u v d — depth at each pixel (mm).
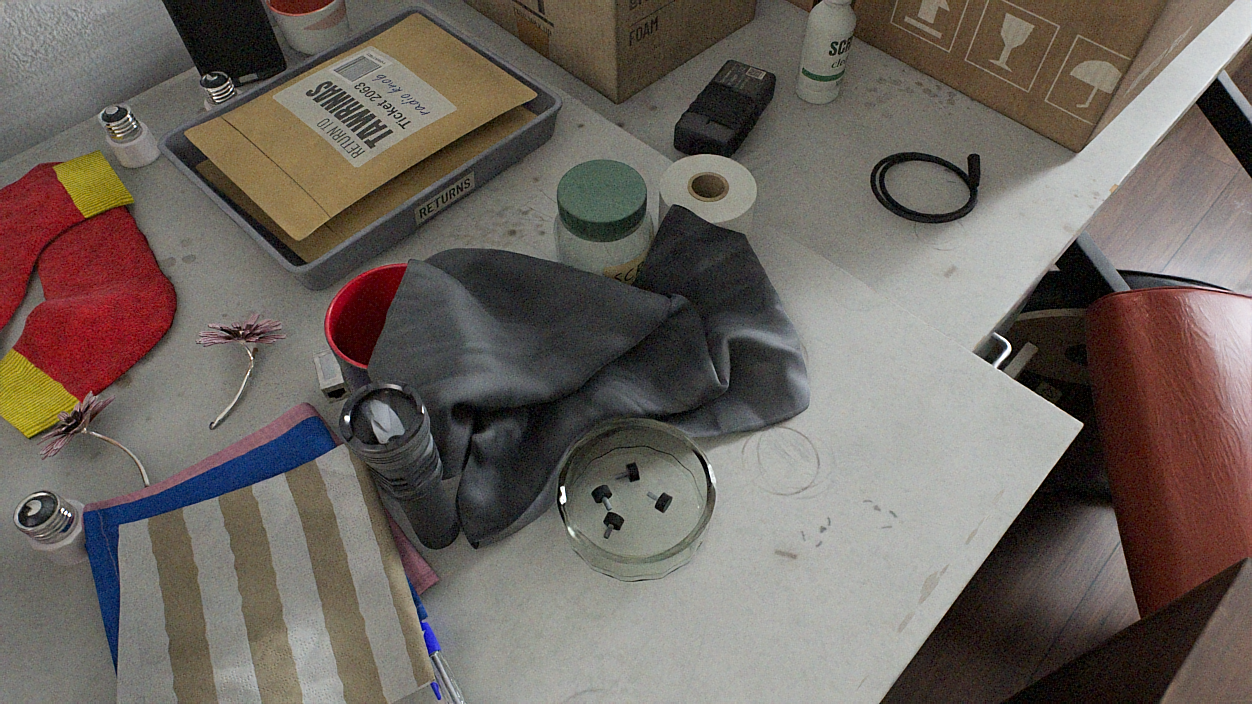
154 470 540
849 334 604
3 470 540
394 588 474
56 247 639
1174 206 1725
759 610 489
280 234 635
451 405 477
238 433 556
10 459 545
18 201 655
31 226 640
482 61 715
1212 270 1626
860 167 734
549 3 761
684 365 568
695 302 615
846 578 500
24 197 657
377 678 458
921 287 656
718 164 619
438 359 489
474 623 484
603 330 552
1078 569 1279
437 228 663
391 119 652
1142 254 1649
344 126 644
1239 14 868
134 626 472
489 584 498
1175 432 873
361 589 479
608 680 466
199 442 552
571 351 544
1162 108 781
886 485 536
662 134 758
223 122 662
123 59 750
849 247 680
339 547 494
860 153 744
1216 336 921
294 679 457
